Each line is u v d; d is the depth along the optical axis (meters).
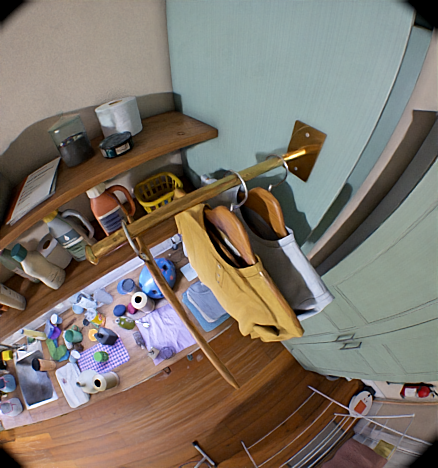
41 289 0.455
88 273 0.511
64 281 0.485
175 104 0.518
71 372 0.613
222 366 0.206
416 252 0.279
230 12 0.164
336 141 0.202
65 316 0.828
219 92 0.334
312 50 0.138
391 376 0.412
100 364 0.696
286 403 1.152
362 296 0.506
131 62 0.333
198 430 1.015
